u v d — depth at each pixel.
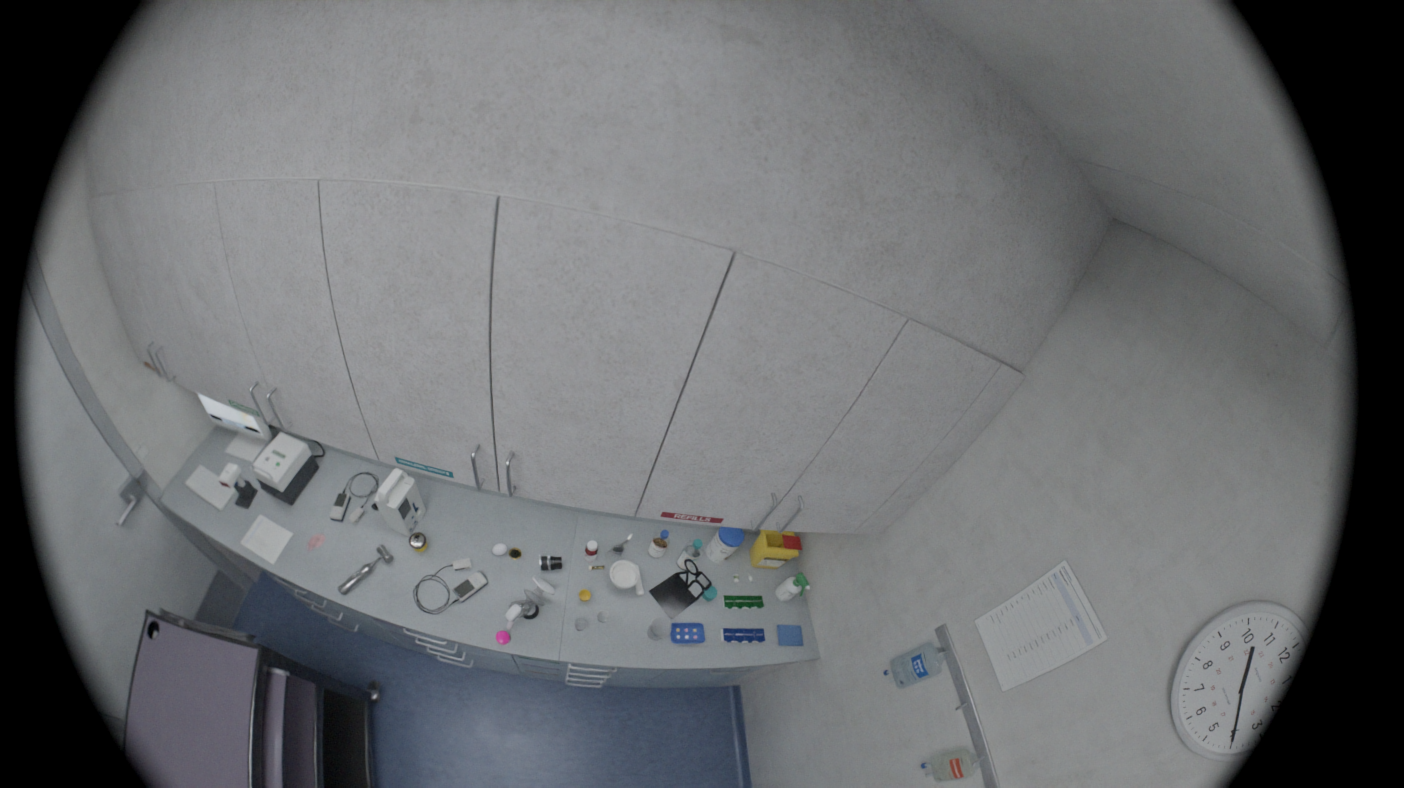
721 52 0.351
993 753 0.424
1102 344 0.498
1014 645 0.528
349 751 0.682
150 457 0.479
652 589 1.251
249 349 0.504
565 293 0.534
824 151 0.437
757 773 1.194
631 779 1.168
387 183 0.391
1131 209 0.354
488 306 0.534
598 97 0.380
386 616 0.817
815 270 0.553
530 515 1.334
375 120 0.338
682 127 0.415
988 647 0.591
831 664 1.102
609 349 0.601
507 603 1.033
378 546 0.950
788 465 0.816
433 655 1.258
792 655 1.158
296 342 0.518
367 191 0.386
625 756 1.261
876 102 0.386
